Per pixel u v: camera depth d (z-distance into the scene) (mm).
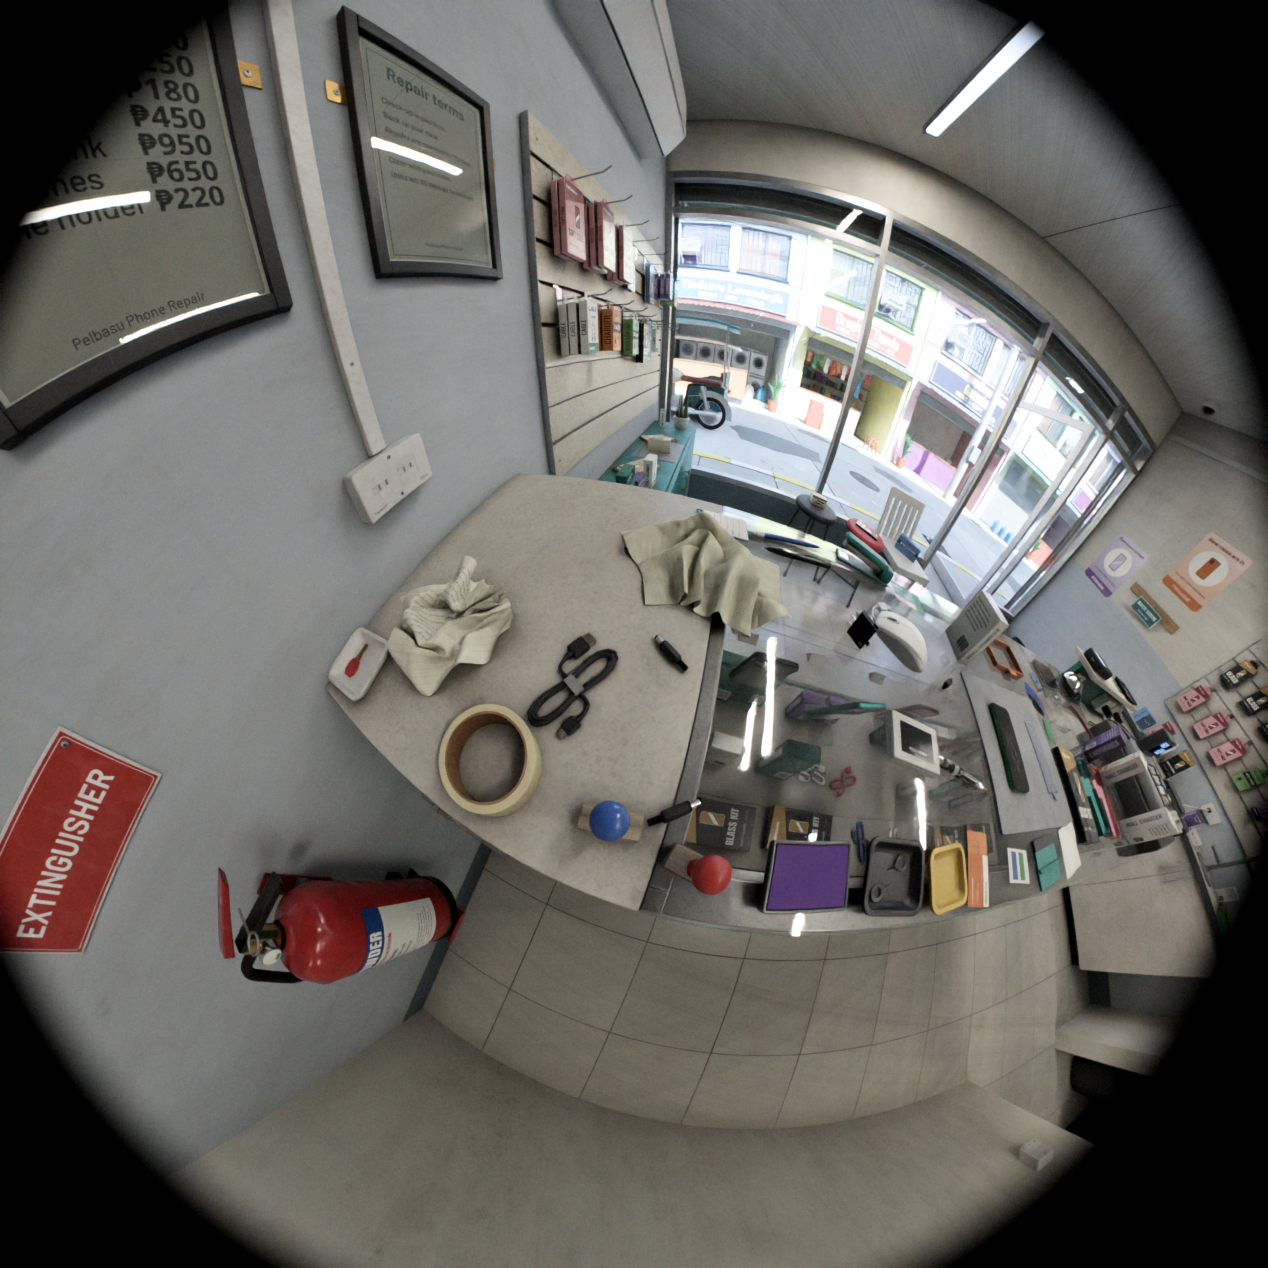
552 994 484
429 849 494
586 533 420
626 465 752
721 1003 428
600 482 530
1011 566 853
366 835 313
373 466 242
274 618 175
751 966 507
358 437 226
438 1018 335
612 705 256
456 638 291
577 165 201
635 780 213
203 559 83
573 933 653
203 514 75
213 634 101
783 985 421
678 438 1419
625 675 275
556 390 584
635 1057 312
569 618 320
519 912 691
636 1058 309
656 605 330
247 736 136
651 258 753
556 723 245
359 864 285
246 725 136
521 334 414
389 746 218
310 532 204
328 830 236
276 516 156
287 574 185
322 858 212
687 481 1234
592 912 709
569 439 728
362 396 198
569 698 254
